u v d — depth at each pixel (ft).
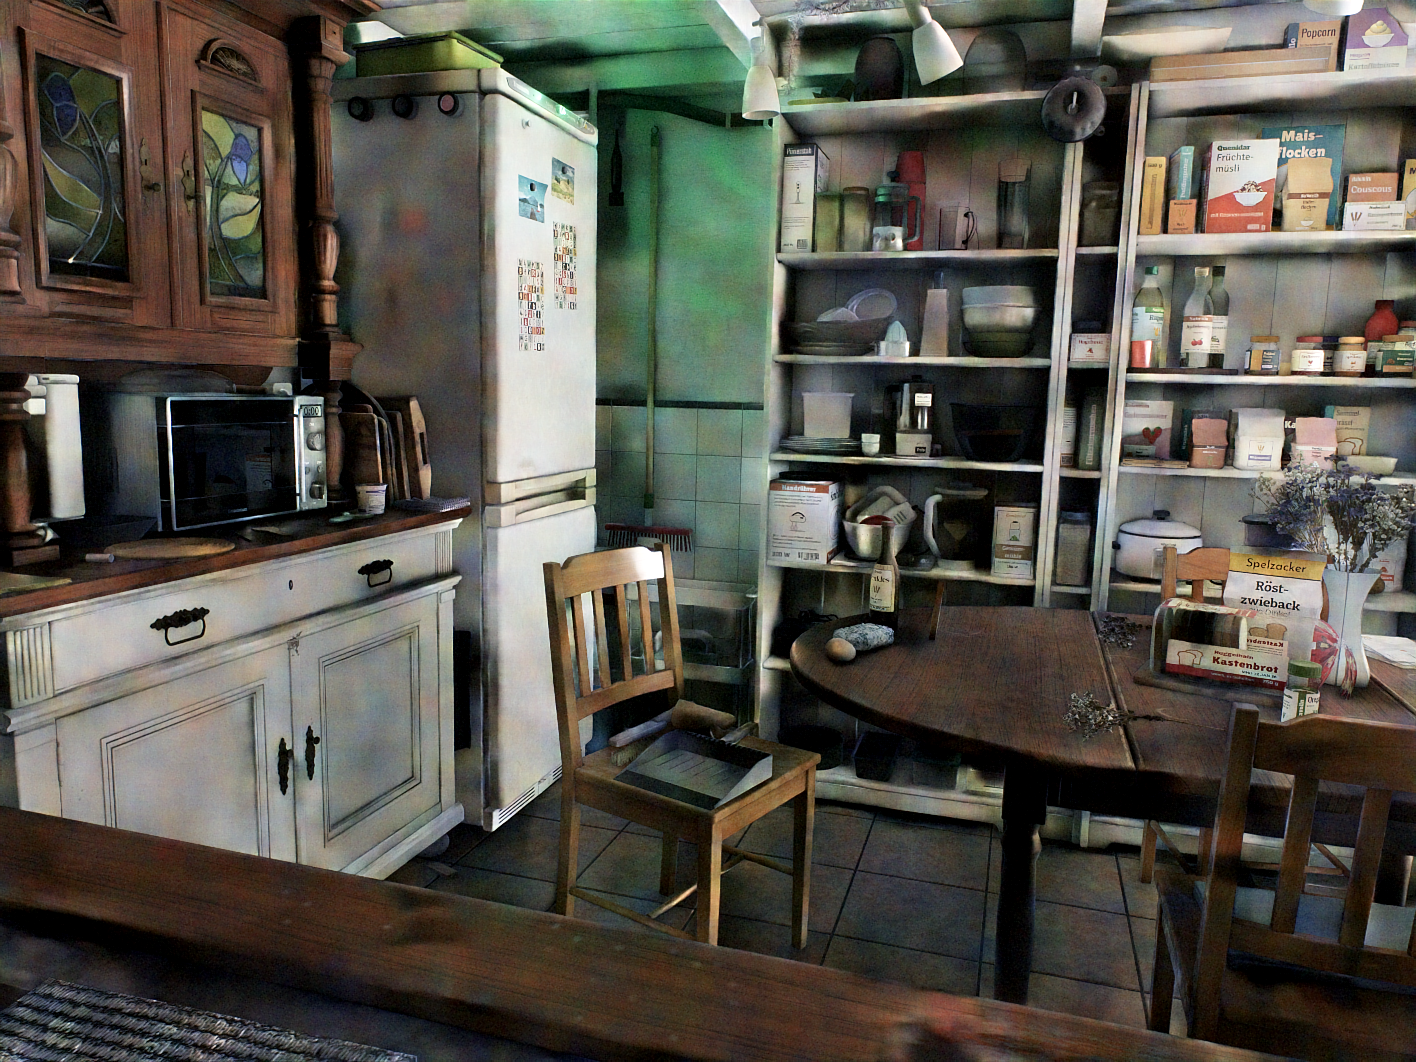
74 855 2.172
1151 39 8.088
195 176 6.662
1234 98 8.383
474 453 8.525
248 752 6.367
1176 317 9.202
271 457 7.160
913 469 10.086
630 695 7.451
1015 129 9.408
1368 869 3.949
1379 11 8.092
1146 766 4.400
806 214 9.286
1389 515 5.178
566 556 9.798
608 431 11.094
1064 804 5.139
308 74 7.426
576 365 9.732
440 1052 1.639
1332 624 5.802
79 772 5.174
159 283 6.453
